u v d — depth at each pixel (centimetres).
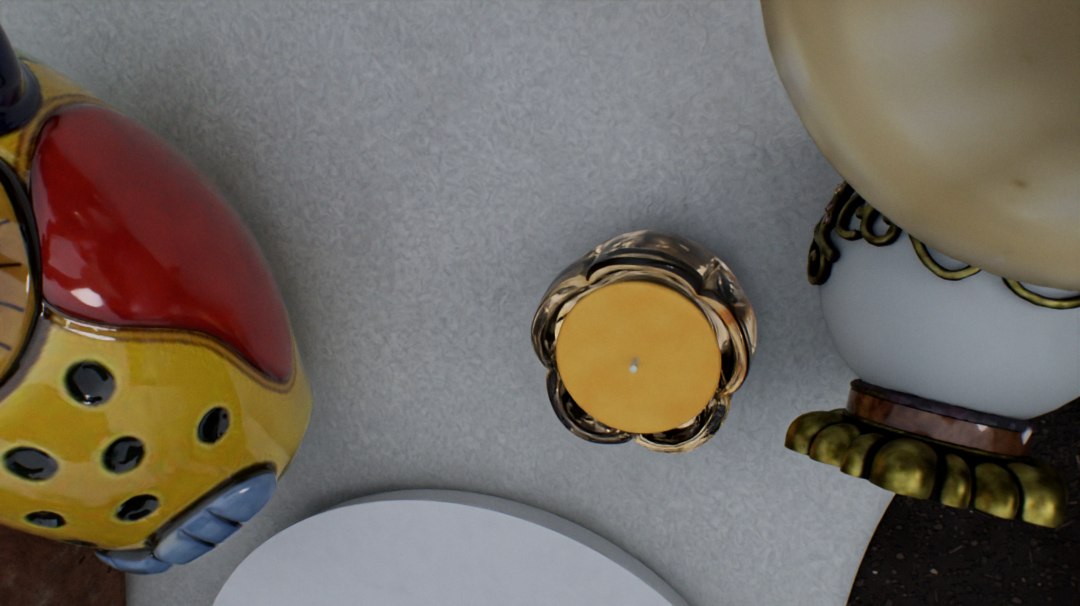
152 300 20.4
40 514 21.7
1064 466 23.6
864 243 18.1
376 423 28.5
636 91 23.0
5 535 28.6
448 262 26.0
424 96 24.6
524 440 27.3
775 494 25.6
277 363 23.5
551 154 24.1
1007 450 17.8
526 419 27.0
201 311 21.3
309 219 26.8
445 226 25.7
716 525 26.5
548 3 22.9
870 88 10.0
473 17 23.5
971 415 17.6
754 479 25.7
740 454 25.5
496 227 25.3
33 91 20.4
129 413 20.5
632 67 22.8
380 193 25.9
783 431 25.0
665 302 21.1
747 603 27.1
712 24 22.0
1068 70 7.7
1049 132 8.6
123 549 23.7
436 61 24.1
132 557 23.8
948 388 17.5
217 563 32.4
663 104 22.9
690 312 21.0
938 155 9.9
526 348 26.2
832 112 10.4
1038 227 10.0
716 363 21.2
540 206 24.7
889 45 9.5
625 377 22.0
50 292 19.3
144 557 23.7
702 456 25.9
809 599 26.5
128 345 20.2
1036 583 24.6
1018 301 16.4
